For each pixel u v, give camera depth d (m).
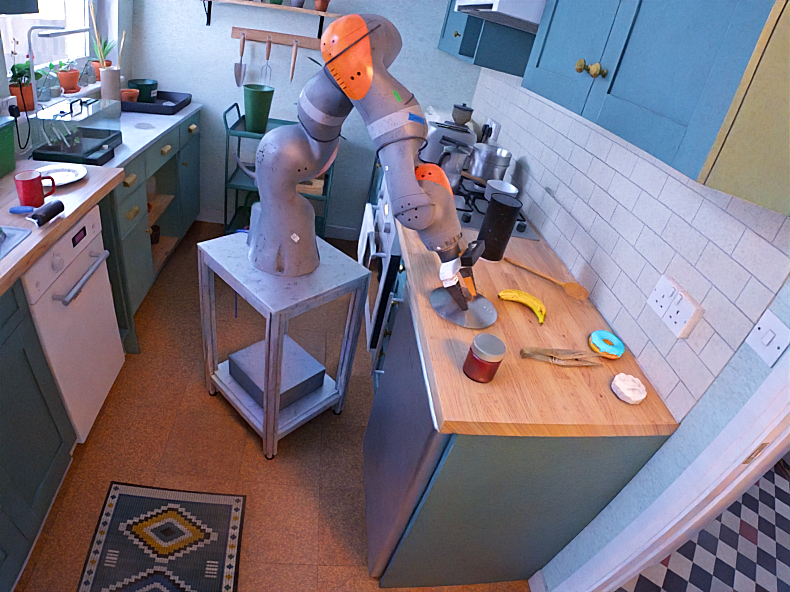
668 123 0.666
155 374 1.821
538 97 1.819
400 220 1.009
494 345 0.888
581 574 1.134
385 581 1.265
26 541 0.977
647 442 0.943
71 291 1.134
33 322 1.029
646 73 0.732
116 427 1.552
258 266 1.355
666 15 0.671
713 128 0.568
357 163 2.916
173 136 2.158
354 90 0.914
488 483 0.955
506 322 1.119
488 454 0.885
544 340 1.087
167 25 2.272
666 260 1.029
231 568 1.241
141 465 1.455
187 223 2.669
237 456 1.597
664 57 0.682
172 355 1.937
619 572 1.026
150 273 2.126
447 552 1.167
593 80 0.899
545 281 1.360
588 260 1.369
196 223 2.977
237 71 2.456
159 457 1.504
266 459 1.617
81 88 1.911
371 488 1.421
